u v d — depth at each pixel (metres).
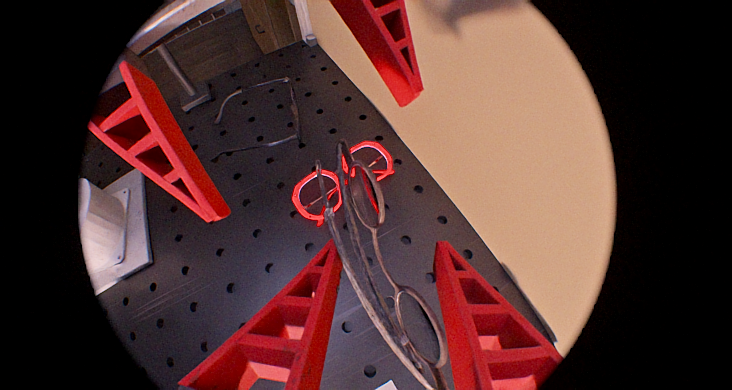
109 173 0.380
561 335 0.201
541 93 0.134
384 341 0.240
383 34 0.080
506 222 0.224
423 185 0.315
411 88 0.085
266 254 0.292
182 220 0.323
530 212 0.189
